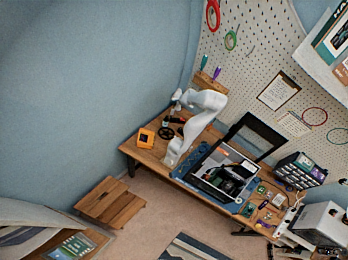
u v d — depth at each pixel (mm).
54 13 679
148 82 1134
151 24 927
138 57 944
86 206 1562
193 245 2270
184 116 1656
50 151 928
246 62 1109
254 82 1184
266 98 1239
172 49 1117
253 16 978
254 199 1716
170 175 1509
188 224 2305
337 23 814
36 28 662
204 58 1149
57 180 1164
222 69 1205
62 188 1288
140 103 1249
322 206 1801
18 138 782
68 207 1623
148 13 899
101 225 2010
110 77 883
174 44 1109
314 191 1928
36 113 756
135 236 2094
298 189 1733
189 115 1674
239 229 2508
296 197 1866
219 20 1004
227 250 2398
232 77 1221
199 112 1681
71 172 1223
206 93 869
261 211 1714
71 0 699
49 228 867
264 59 1055
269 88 1170
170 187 2326
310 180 1551
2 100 686
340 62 910
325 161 1490
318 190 1885
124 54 875
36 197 1139
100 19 762
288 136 1443
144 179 2247
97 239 1282
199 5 1081
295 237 2016
